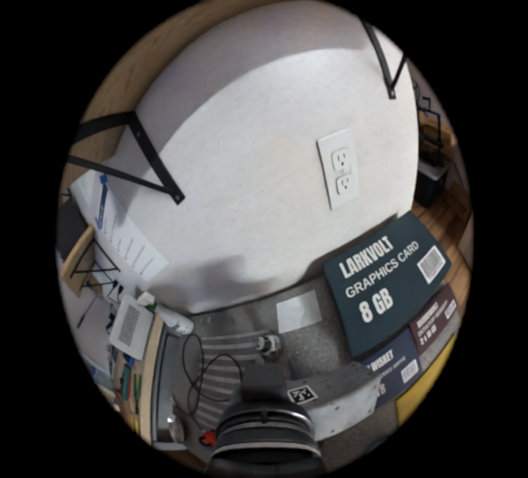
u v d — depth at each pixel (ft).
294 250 0.903
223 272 0.996
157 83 0.245
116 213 0.576
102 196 0.457
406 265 0.478
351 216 0.764
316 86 0.355
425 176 1.694
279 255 0.921
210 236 0.788
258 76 0.336
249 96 0.389
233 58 0.272
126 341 0.646
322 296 0.911
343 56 0.225
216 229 0.762
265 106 0.419
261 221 0.753
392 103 0.295
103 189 0.433
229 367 0.836
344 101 0.377
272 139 0.507
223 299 1.254
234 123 0.453
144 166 0.472
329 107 0.408
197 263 0.925
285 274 1.055
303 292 1.016
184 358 1.041
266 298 1.154
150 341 0.908
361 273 0.659
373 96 0.317
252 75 0.332
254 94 0.385
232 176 0.593
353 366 0.252
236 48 0.241
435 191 1.574
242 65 0.298
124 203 0.556
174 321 1.110
